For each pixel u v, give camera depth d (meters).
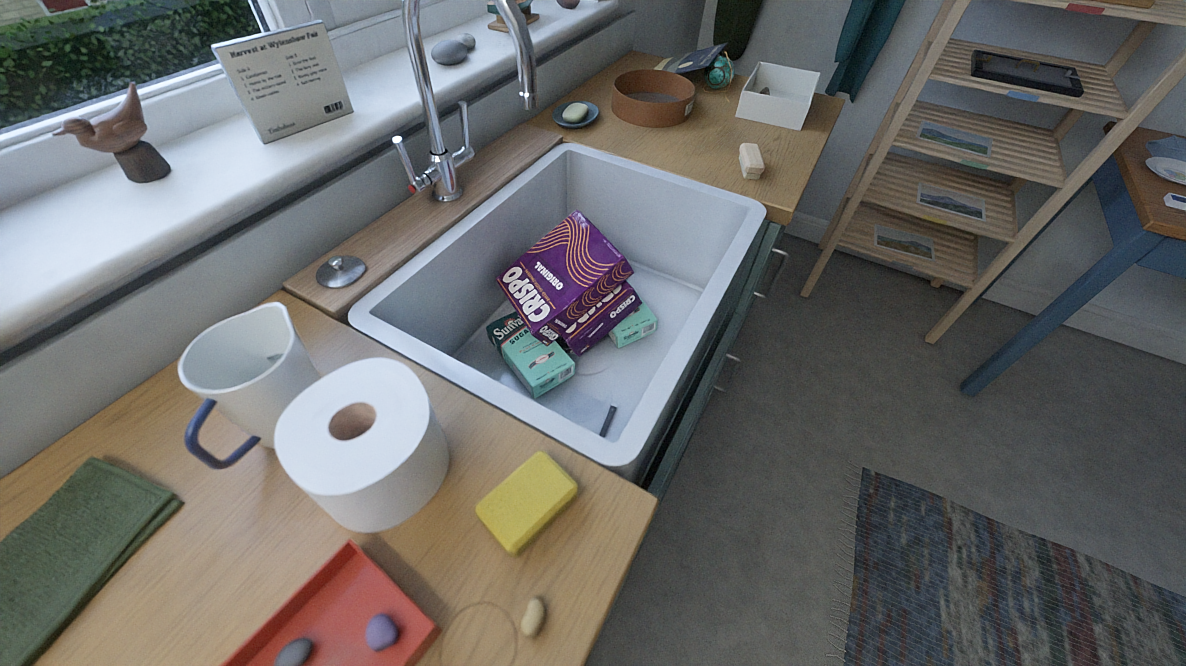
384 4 0.872
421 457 0.434
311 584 0.408
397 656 0.392
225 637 0.400
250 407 0.449
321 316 0.645
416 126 0.819
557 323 0.824
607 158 0.951
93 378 0.519
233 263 0.604
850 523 1.360
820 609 1.212
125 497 0.464
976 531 1.351
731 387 1.665
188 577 0.429
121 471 0.481
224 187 0.585
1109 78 1.332
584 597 0.428
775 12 1.741
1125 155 1.320
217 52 0.567
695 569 1.266
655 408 0.563
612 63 1.291
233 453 0.469
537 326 0.809
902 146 1.454
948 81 1.299
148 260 0.519
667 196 0.926
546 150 0.957
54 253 0.495
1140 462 1.517
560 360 0.836
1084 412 1.639
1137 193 1.198
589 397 0.839
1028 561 1.302
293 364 0.464
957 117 1.595
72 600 0.404
